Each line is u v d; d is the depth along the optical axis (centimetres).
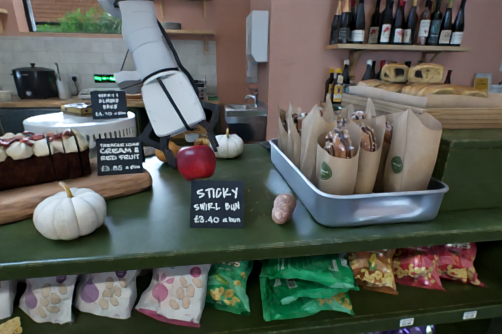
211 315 62.5
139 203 60.8
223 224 51.8
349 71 217.1
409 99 67.0
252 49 209.0
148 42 51.2
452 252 74.0
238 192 52.6
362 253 71.7
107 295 62.1
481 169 56.7
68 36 270.5
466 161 55.6
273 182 72.7
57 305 60.1
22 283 71.1
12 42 265.1
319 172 55.7
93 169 69.0
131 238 48.5
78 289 63.5
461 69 231.0
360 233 50.7
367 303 66.2
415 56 222.1
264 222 53.9
